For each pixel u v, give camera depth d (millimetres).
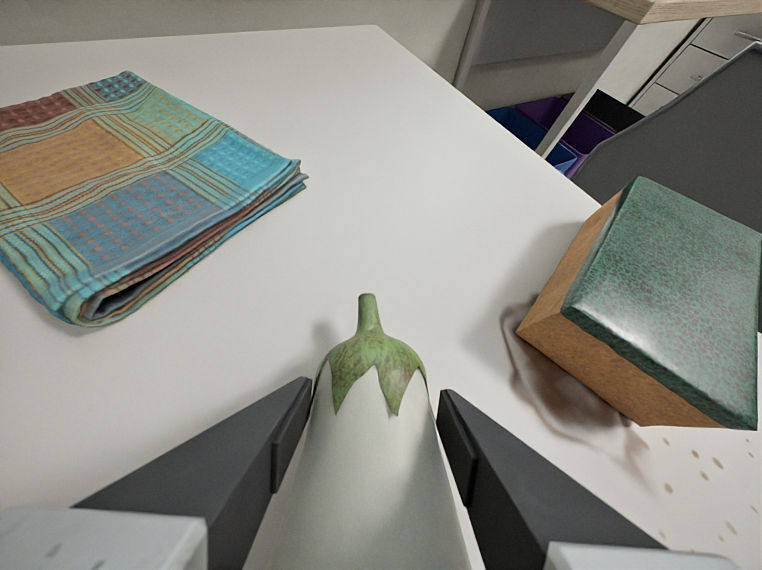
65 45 273
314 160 216
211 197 164
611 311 111
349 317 147
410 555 57
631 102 1292
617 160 409
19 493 98
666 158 369
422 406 87
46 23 340
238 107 245
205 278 151
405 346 100
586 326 112
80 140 187
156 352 128
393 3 503
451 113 279
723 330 111
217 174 178
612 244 133
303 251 168
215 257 159
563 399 135
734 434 135
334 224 182
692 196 365
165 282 143
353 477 67
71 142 183
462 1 559
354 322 146
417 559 57
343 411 80
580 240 173
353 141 235
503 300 163
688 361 102
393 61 334
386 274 165
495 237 191
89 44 279
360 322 114
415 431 79
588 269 124
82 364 122
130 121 203
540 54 758
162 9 376
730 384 99
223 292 148
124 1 355
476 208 205
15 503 96
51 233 140
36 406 112
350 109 263
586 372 132
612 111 997
